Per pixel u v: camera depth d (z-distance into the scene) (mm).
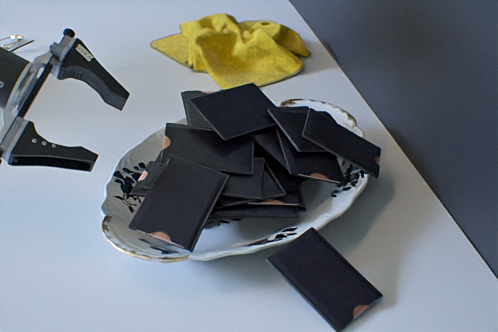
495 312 825
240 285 848
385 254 902
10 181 996
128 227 849
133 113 1156
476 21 874
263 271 869
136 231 878
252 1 1553
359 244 916
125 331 783
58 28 1409
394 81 1106
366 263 887
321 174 932
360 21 1211
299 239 850
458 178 946
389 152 1092
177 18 1466
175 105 1182
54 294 823
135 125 1127
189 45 1287
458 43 919
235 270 869
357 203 986
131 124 1129
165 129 939
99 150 1067
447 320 813
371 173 965
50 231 913
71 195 976
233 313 811
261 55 1288
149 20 1453
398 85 1094
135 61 1304
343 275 833
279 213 885
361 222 952
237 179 902
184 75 1267
